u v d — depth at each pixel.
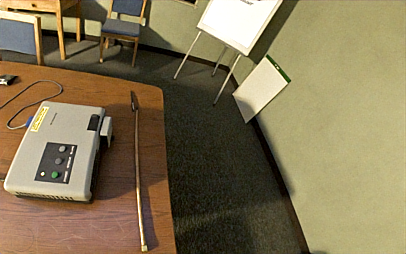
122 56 2.115
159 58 2.440
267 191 1.627
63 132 0.389
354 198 0.983
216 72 2.866
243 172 1.668
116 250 0.351
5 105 0.419
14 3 0.955
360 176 0.974
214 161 1.615
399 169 0.730
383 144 0.850
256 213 1.408
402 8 0.668
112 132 0.573
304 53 1.546
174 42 2.447
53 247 0.284
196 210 1.230
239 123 2.170
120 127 0.601
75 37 1.950
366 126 0.977
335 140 1.211
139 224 0.415
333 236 1.056
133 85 0.773
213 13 1.632
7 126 0.384
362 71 1.007
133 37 1.736
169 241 0.423
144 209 0.456
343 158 1.125
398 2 0.683
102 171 0.471
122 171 0.501
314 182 1.340
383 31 0.822
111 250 0.346
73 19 1.745
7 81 0.451
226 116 2.152
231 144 1.860
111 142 0.547
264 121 2.067
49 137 0.361
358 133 1.032
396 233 0.655
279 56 1.883
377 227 0.776
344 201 1.051
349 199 1.017
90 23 1.871
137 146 0.573
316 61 1.414
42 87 0.541
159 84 2.030
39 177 0.293
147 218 0.442
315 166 1.359
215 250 1.069
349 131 1.103
